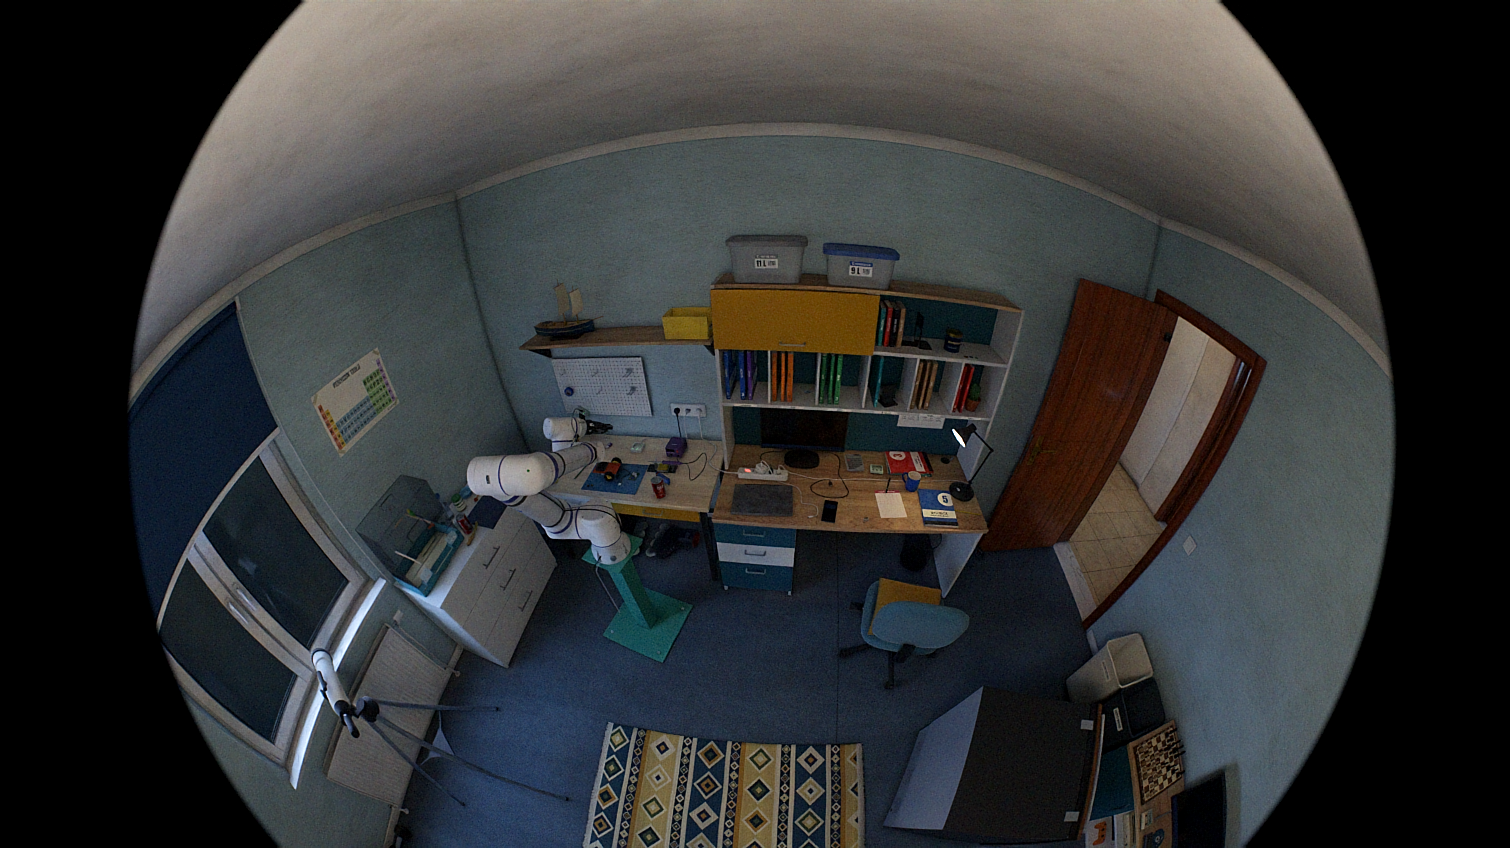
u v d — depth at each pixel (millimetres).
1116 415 1788
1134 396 1690
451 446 1979
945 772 985
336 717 718
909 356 1763
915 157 1422
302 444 890
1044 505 2273
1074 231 1442
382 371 1386
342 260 967
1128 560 2279
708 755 1570
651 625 2193
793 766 1519
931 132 1246
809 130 1406
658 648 2087
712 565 2402
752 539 2073
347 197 601
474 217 1721
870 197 1579
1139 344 1495
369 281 1182
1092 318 1477
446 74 289
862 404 1973
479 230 1775
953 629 1347
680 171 1586
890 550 2684
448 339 1869
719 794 1391
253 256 355
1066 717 917
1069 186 1305
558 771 1385
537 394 2484
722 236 1778
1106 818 736
